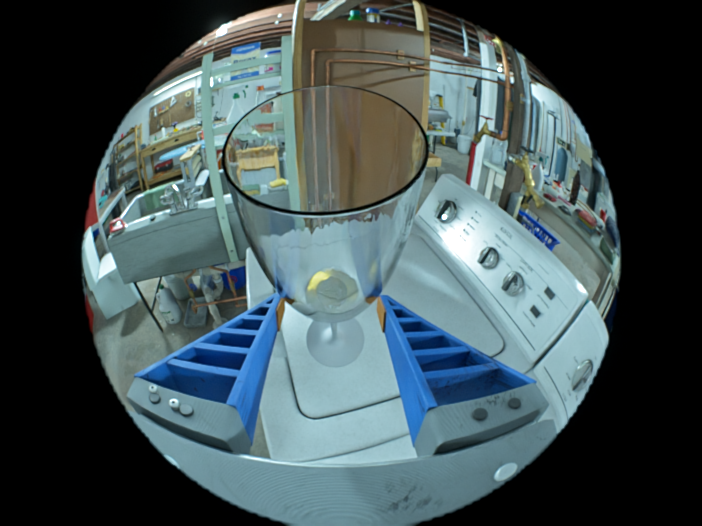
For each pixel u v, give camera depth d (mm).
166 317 1616
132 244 1119
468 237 737
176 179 4151
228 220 1261
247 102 4136
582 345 370
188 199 1158
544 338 473
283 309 130
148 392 50
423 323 108
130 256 1149
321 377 496
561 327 441
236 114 1005
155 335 1562
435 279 717
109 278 1466
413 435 67
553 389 403
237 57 799
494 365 75
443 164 4396
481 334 568
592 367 304
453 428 52
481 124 1668
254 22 1543
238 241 1360
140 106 2967
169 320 1637
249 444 60
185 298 1871
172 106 3492
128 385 1139
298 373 502
